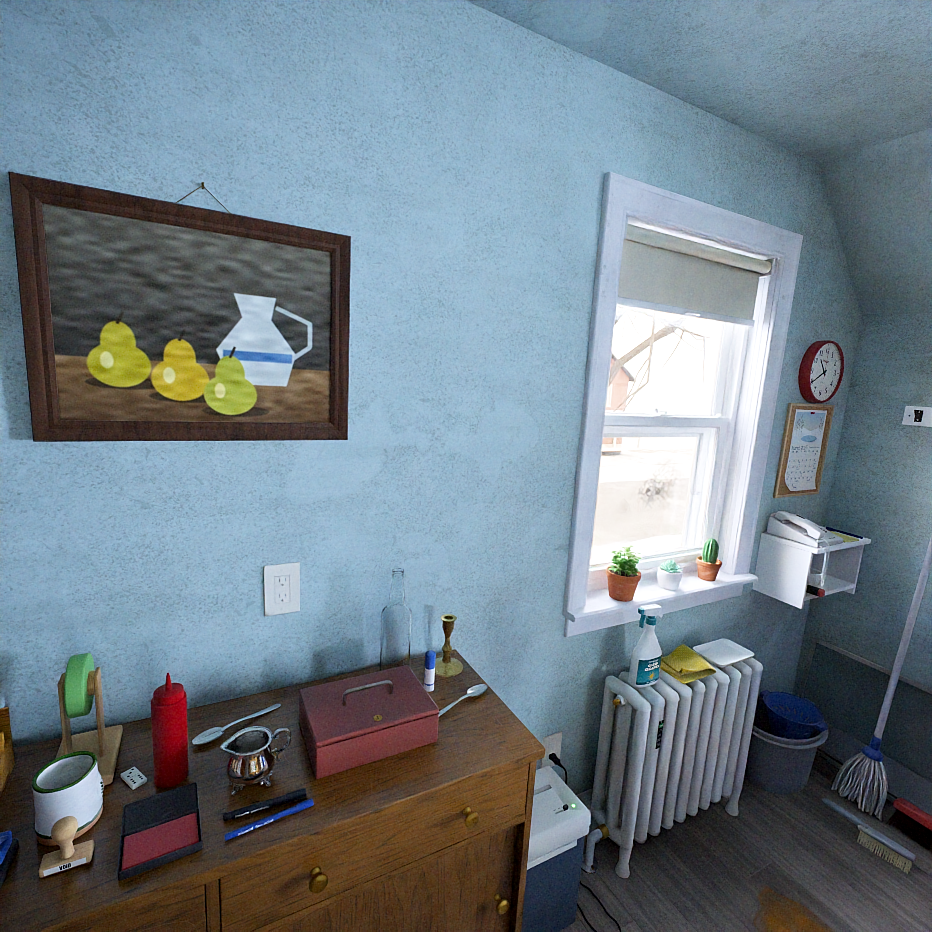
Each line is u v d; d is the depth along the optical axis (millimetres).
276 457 1134
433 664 1216
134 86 906
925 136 1585
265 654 1203
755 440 1938
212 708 1121
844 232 1956
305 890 861
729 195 1656
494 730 1104
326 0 1022
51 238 882
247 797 895
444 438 1324
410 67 1120
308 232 1059
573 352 1471
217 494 1091
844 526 2243
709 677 1735
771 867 1738
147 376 984
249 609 1166
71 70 864
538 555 1547
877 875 1732
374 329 1187
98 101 887
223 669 1163
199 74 947
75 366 929
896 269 1927
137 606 1057
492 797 1029
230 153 992
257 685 1207
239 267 1024
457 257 1251
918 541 2013
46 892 717
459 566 1418
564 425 1504
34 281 875
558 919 1481
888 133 1608
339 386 1153
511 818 1066
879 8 1102
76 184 876
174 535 1066
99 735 930
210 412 1046
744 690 1821
